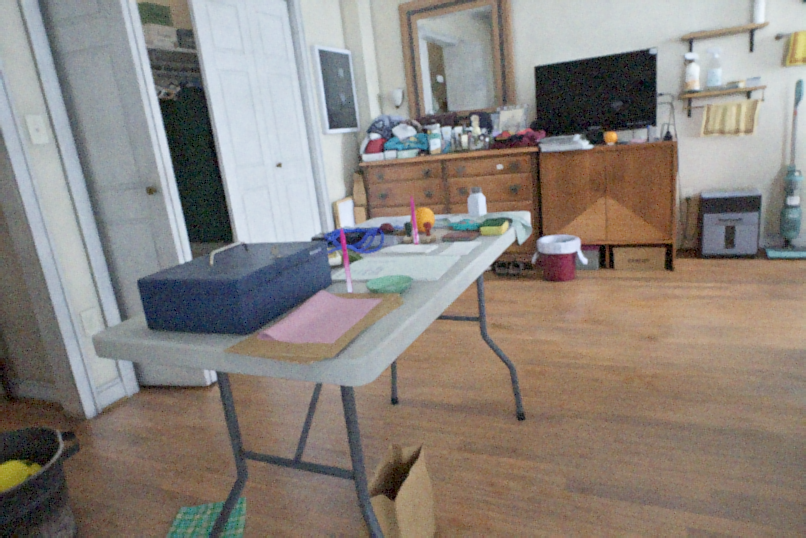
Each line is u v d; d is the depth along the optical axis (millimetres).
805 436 1643
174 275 968
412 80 4262
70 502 1568
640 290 3107
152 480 1804
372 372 780
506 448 1756
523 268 3811
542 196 3595
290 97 3664
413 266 1220
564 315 2856
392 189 4042
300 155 3772
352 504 1572
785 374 2013
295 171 3718
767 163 3482
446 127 3931
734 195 3378
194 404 2322
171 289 945
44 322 2208
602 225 3495
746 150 3509
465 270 1174
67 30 2136
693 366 2153
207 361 886
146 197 2259
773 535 1292
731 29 3213
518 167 3612
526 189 3631
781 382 1961
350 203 4191
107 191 2300
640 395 1983
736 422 1753
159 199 2247
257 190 3364
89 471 1901
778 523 1326
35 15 2089
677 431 1742
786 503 1387
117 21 2072
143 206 2275
